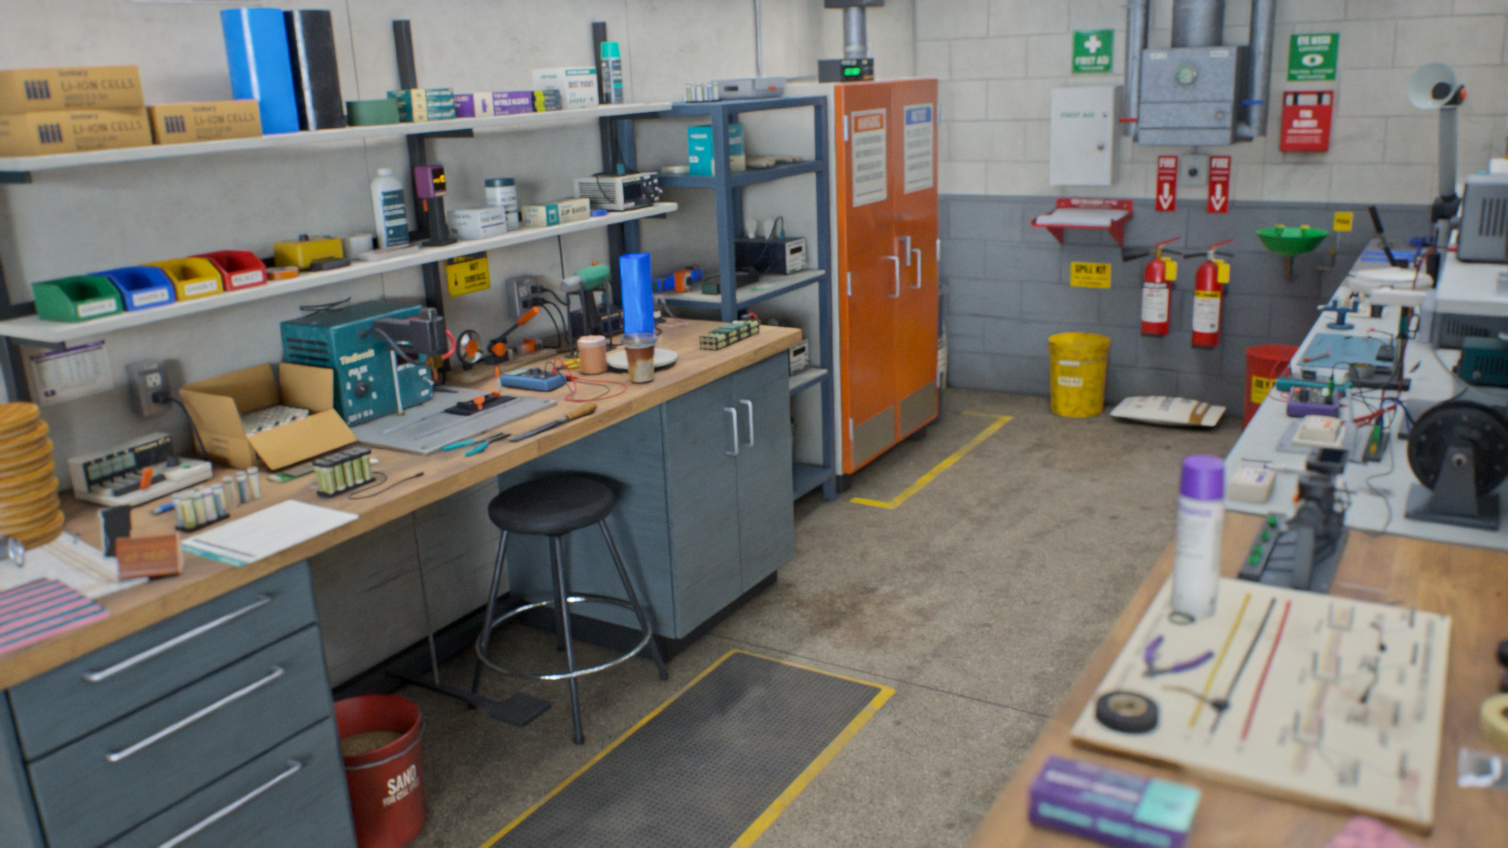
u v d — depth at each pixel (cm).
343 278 286.9
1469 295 195.7
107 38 258.5
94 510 247.6
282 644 231.0
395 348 285.2
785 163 444.1
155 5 266.9
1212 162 551.3
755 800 289.8
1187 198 561.8
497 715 307.5
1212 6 512.8
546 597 379.4
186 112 248.5
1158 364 590.1
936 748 310.4
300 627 234.2
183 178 277.9
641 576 355.1
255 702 227.1
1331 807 132.6
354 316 299.3
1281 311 553.2
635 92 419.9
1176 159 559.3
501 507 320.7
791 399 495.8
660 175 416.2
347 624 336.2
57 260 255.1
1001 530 451.7
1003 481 503.7
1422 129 503.7
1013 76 589.4
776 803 288.6
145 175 269.8
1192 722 147.7
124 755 200.6
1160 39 549.1
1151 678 159.8
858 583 411.2
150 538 211.3
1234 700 153.3
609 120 402.5
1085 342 582.4
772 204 475.5
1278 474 238.4
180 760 214.4
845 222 460.9
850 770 302.4
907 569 420.8
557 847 275.1
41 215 251.1
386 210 314.1
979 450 544.9
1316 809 133.1
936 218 536.1
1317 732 145.2
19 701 188.1
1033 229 605.0
